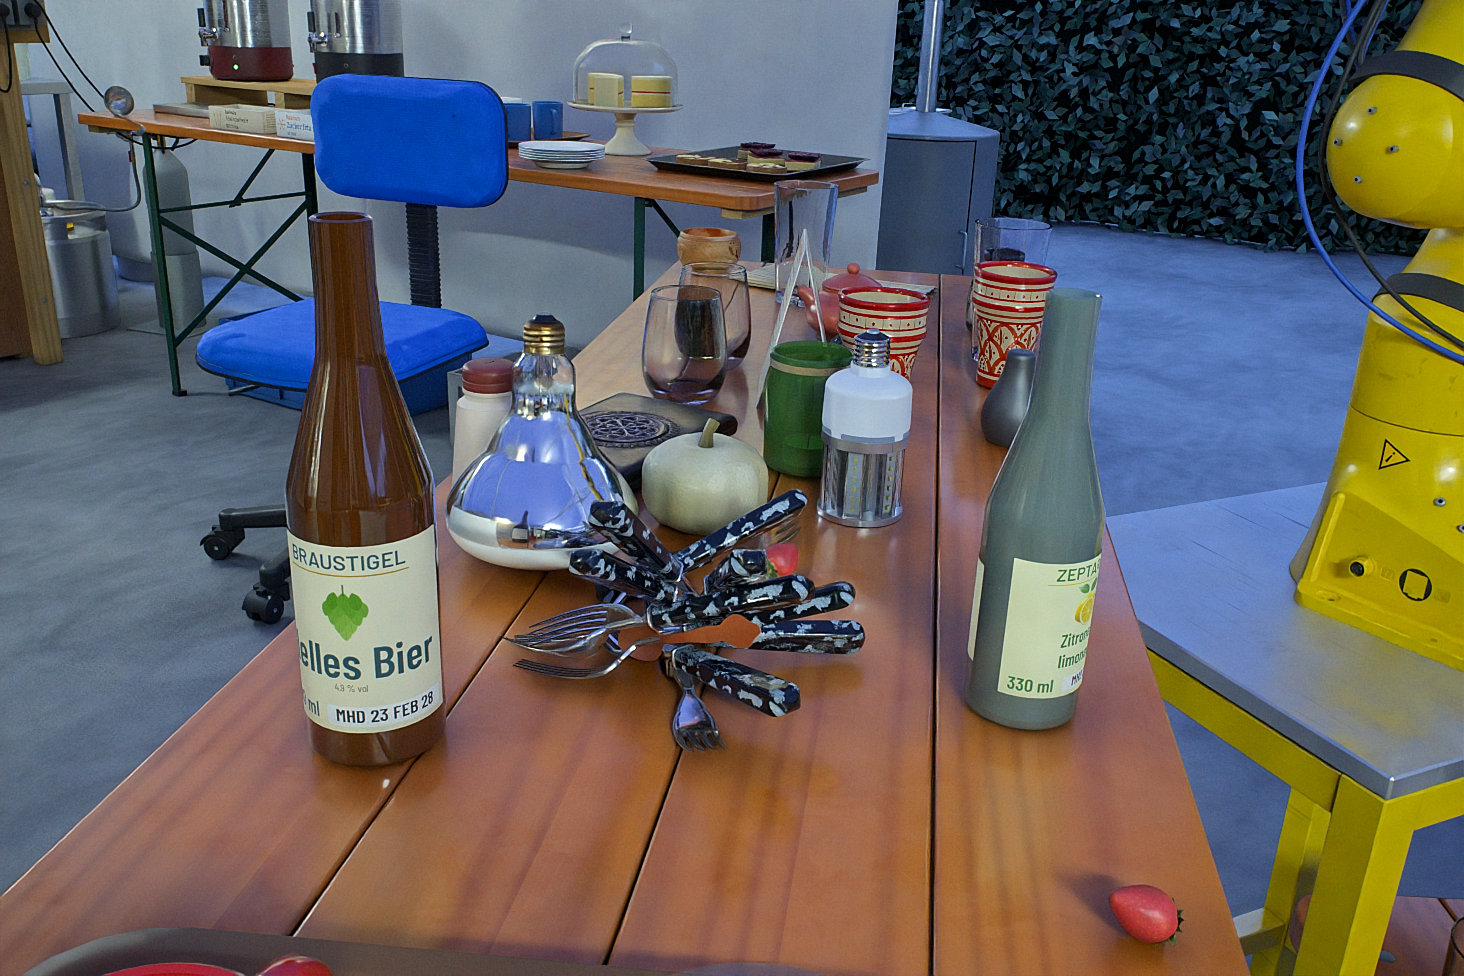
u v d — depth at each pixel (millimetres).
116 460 3154
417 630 590
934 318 1534
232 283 3747
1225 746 2092
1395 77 803
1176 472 3352
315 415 553
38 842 1751
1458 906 1003
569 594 789
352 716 590
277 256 4483
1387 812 739
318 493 554
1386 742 766
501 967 459
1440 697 820
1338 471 947
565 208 3740
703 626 671
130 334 4283
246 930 498
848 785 606
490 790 592
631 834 564
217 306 4700
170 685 2154
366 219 538
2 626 2328
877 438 884
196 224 4675
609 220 3667
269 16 3581
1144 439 3606
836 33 3138
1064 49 6716
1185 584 970
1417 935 969
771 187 2585
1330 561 945
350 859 541
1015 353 1069
